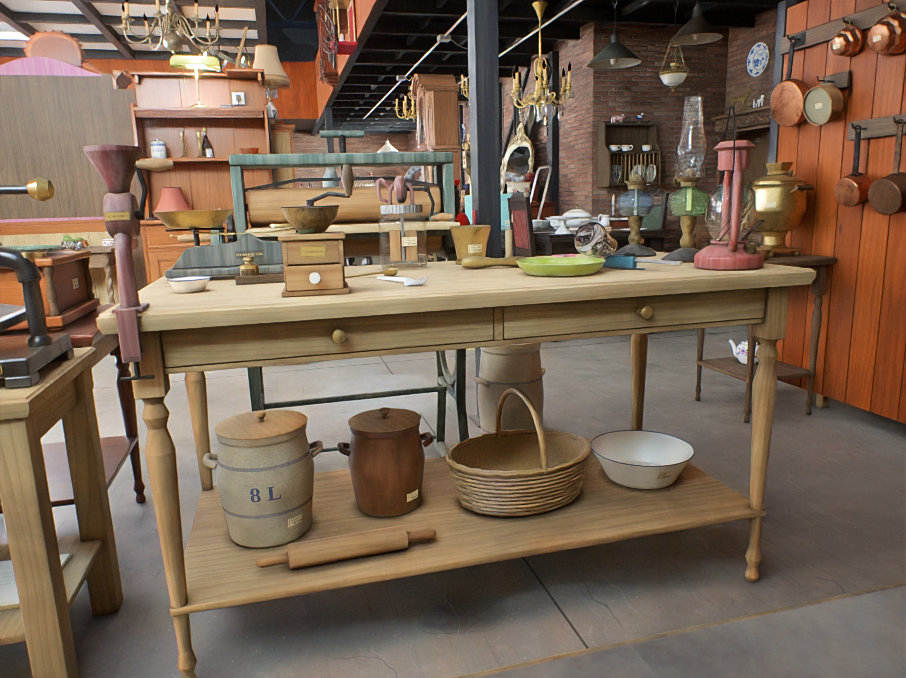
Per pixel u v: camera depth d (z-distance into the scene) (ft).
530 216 14.816
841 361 9.182
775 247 9.459
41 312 4.309
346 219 7.083
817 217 9.385
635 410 7.113
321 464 8.348
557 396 10.938
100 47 32.188
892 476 7.484
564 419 9.778
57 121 15.692
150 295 4.518
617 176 19.645
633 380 7.061
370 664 4.675
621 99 19.935
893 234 8.251
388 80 26.715
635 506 5.512
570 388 11.380
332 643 4.913
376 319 4.262
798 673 0.773
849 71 8.625
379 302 4.098
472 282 4.694
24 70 15.333
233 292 4.543
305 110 35.646
